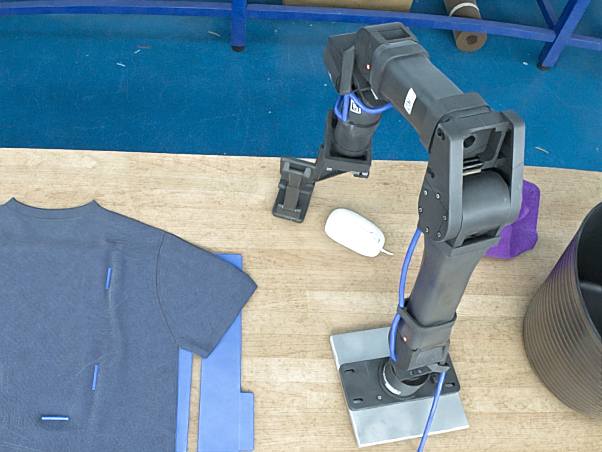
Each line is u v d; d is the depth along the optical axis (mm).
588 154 2209
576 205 1067
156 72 2290
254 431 849
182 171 1060
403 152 2161
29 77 2251
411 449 848
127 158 1067
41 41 2347
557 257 1012
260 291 955
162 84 2262
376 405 852
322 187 1058
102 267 945
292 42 2403
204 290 938
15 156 1058
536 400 891
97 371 868
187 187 1044
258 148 2140
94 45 2345
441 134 534
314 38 2420
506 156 565
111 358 873
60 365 869
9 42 2340
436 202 564
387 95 647
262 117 2209
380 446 848
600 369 726
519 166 544
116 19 2422
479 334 937
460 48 2421
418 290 682
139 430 831
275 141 2159
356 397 856
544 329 840
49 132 2128
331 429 856
